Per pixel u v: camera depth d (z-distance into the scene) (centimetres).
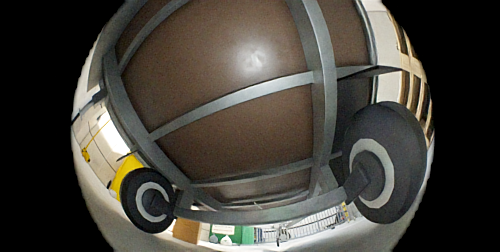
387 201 10.2
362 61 26.9
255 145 53.4
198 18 21.8
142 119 43.4
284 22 24.2
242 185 75.5
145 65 27.9
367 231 16.8
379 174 15.8
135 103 37.4
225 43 28.8
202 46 28.6
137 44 18.1
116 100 24.5
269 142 52.4
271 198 91.0
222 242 191.3
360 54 25.3
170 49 27.0
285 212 38.1
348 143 35.5
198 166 63.6
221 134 49.6
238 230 244.7
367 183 19.5
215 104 35.8
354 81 29.6
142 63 26.9
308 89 37.9
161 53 27.0
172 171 57.4
